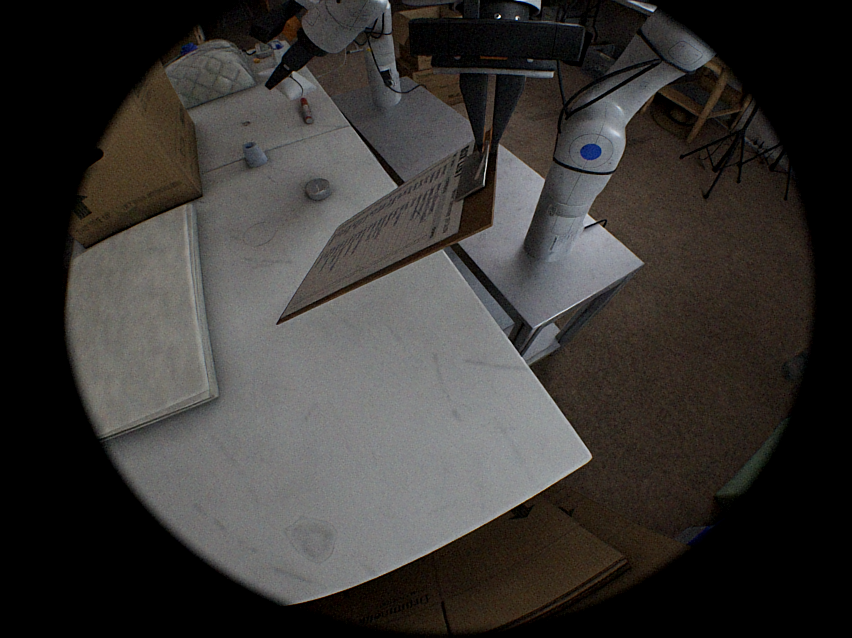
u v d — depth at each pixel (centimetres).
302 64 44.3
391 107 103.2
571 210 54.4
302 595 30.9
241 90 95.8
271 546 34.0
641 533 50.2
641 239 153.3
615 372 118.4
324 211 63.6
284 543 34.3
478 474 38.8
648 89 39.0
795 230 158.5
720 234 155.3
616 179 177.4
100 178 51.2
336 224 61.6
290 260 57.1
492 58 25.5
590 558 46.5
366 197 65.5
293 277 55.1
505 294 64.0
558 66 40.9
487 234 72.5
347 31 40.5
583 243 70.8
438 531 35.4
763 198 172.1
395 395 44.3
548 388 115.9
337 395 44.3
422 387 44.8
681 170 183.3
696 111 184.8
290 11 41.3
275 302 52.5
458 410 43.1
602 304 81.3
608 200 168.0
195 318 47.7
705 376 116.1
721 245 151.3
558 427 41.6
